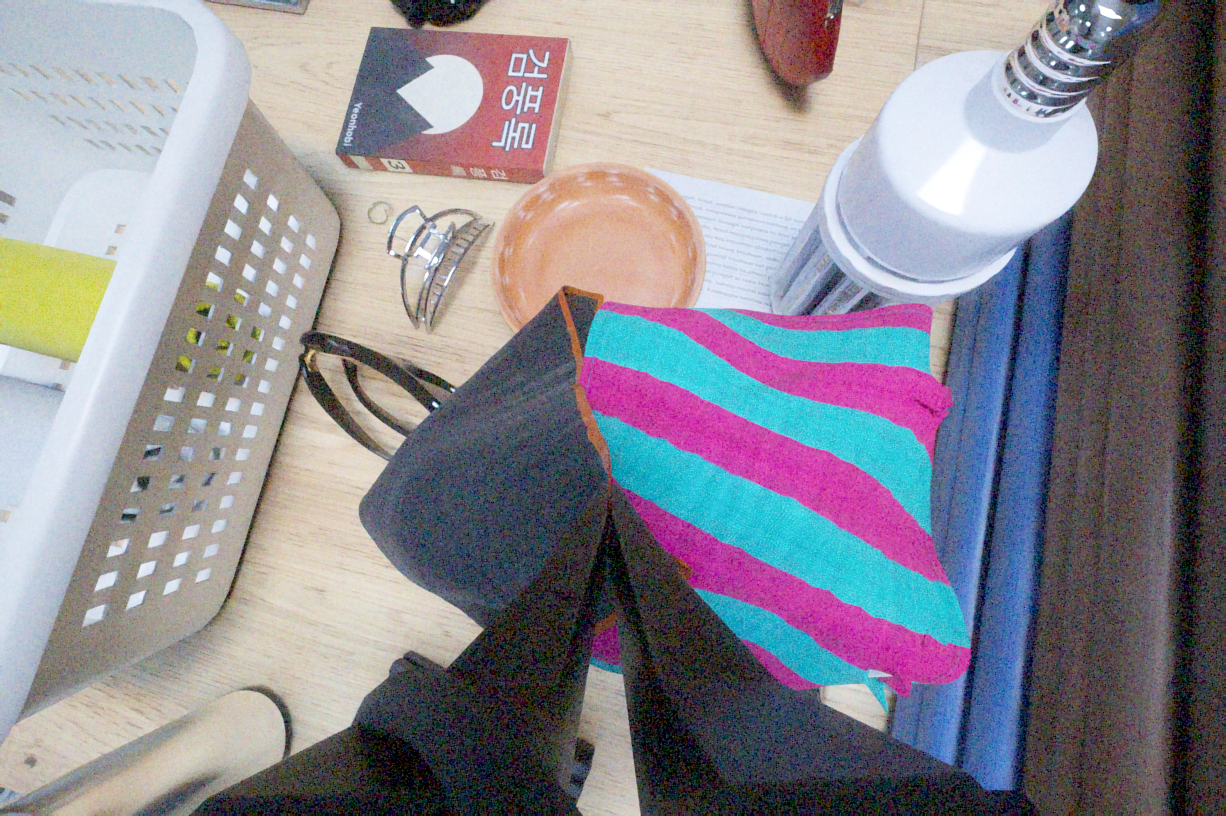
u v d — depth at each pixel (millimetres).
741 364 165
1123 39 113
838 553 132
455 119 322
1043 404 204
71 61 254
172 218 195
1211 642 128
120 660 223
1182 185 165
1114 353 173
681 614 63
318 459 300
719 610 149
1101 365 177
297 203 278
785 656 158
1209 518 135
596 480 122
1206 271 152
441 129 322
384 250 325
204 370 237
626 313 174
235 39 219
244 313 255
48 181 335
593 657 154
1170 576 142
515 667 53
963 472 236
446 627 275
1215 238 151
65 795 178
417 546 158
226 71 208
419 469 169
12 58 260
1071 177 152
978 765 188
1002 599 197
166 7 213
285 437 304
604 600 131
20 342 267
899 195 161
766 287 301
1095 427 173
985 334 247
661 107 332
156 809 195
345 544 288
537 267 306
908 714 232
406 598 280
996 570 204
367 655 275
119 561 211
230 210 234
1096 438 172
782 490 130
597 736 259
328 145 345
